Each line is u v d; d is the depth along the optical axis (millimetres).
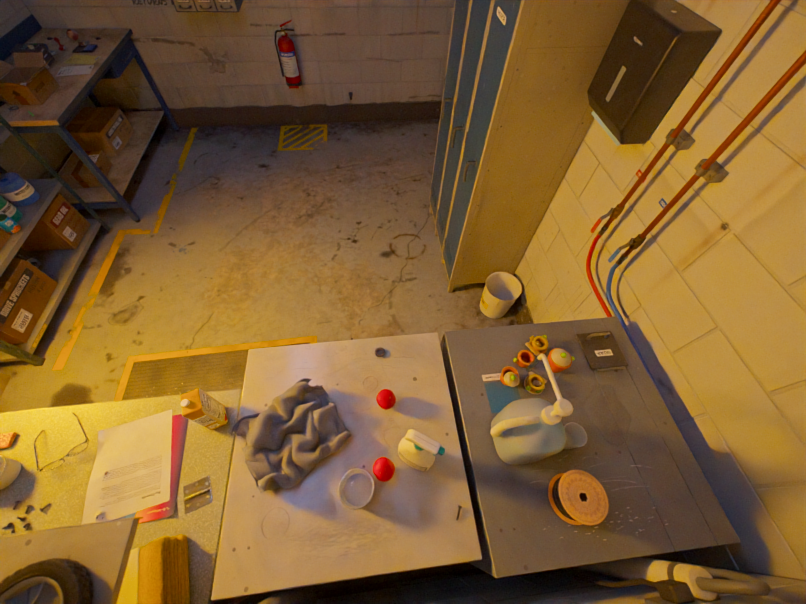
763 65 865
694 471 1018
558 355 1124
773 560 933
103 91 3292
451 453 1026
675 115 1108
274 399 1051
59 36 2773
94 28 2881
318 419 1007
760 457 941
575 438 1039
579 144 1578
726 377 1012
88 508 974
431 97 3676
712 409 1062
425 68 3432
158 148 3431
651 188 1219
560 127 1495
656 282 1228
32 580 598
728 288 987
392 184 3225
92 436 1100
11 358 2045
